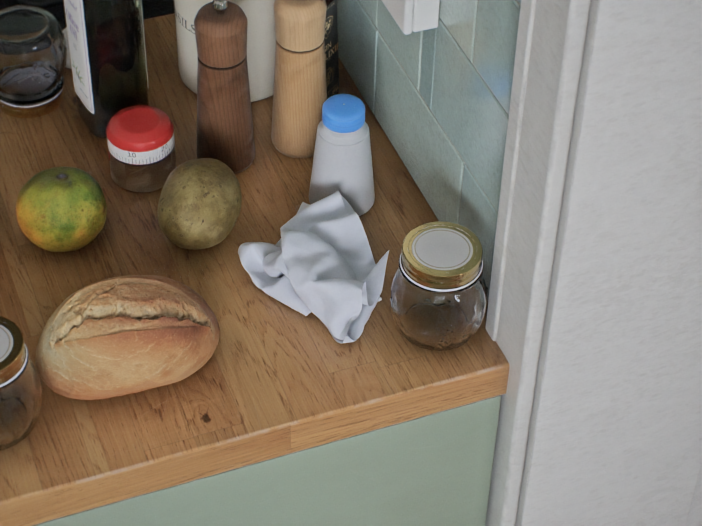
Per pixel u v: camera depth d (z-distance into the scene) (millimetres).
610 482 1503
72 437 1315
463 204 1432
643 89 1178
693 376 1439
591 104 1169
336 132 1453
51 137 1585
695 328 1393
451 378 1370
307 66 1501
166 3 1768
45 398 1344
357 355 1386
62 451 1304
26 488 1277
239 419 1332
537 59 1185
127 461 1298
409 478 1438
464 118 1382
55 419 1328
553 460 1446
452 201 1457
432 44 1414
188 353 1324
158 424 1326
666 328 1378
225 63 1465
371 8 1546
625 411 1436
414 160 1529
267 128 1602
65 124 1600
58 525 1308
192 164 1453
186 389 1354
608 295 1320
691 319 1382
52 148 1573
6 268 1453
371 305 1409
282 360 1380
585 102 1165
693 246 1318
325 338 1400
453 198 1453
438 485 1461
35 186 1438
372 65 1582
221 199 1440
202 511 1363
